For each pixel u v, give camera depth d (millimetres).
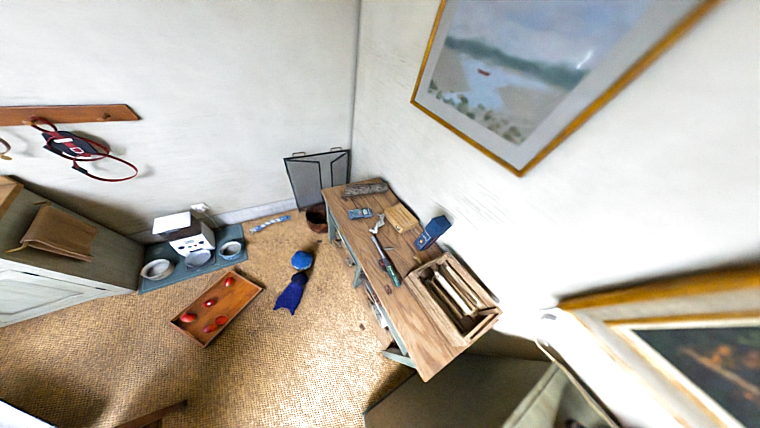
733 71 297
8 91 728
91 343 1125
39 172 941
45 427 852
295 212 1988
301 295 1460
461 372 918
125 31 739
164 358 1133
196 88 957
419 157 981
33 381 1000
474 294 842
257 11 849
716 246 357
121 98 871
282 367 1190
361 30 1047
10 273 855
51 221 941
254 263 1579
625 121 399
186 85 933
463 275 865
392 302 830
